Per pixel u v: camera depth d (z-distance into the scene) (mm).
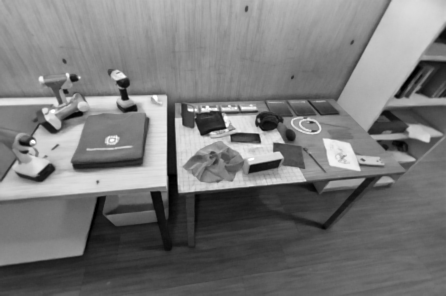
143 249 1423
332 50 1289
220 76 1296
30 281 1255
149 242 1458
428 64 1236
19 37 1002
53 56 1080
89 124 1008
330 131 1256
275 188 1851
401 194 1895
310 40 1225
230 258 1419
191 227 1239
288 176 988
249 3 1049
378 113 1248
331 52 1297
